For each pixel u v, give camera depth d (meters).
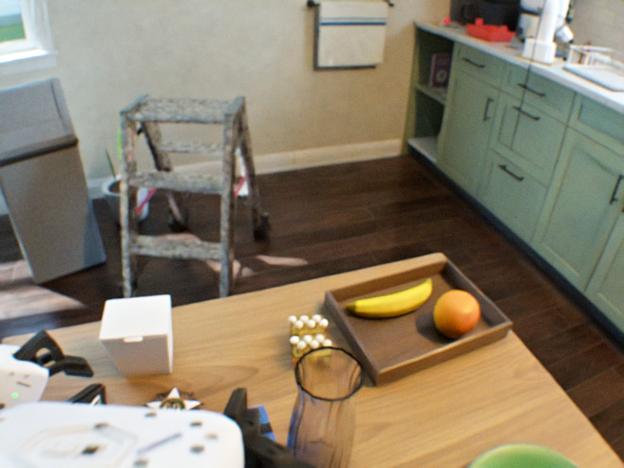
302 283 0.847
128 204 1.661
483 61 2.164
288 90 2.631
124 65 2.254
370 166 2.958
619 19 1.890
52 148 1.685
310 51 2.540
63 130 1.698
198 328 0.747
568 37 1.869
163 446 0.137
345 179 2.802
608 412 1.415
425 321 0.762
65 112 1.713
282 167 2.881
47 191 1.760
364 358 0.674
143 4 2.118
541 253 2.012
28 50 2.093
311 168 2.915
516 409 0.616
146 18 2.161
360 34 2.493
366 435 0.590
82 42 2.117
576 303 1.897
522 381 0.658
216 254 1.683
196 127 2.575
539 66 1.788
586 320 1.806
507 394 0.639
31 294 1.885
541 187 1.947
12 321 1.743
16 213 1.721
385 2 2.439
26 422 0.147
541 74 1.783
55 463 0.120
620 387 1.501
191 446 0.139
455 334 0.707
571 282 1.852
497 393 0.642
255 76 2.521
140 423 0.153
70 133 1.708
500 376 0.668
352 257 2.162
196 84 2.439
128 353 0.618
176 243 1.735
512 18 2.384
